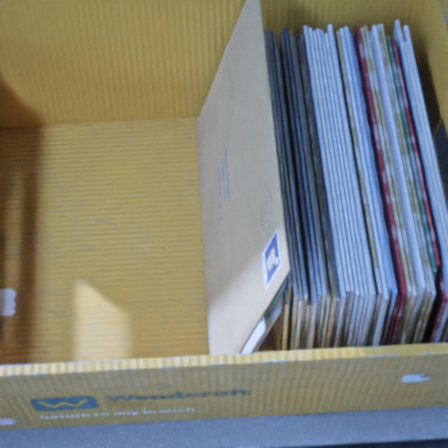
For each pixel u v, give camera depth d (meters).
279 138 0.701
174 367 0.598
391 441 0.705
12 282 0.771
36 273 0.775
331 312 0.649
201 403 0.677
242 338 0.661
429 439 0.705
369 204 0.674
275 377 0.623
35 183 0.819
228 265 0.707
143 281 0.770
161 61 0.807
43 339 0.745
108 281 0.770
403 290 0.639
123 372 0.601
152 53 0.801
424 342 0.711
